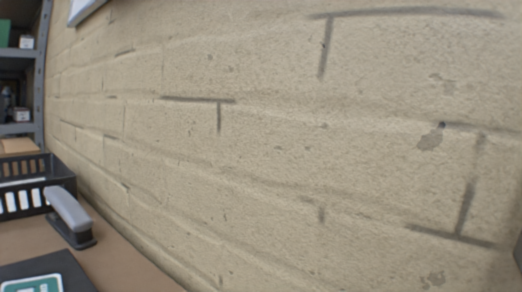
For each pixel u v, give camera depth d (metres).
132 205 0.365
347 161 0.170
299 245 0.198
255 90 0.210
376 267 0.162
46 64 0.798
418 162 0.143
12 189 0.314
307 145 0.187
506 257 0.111
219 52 0.230
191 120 0.261
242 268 0.238
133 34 0.328
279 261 0.211
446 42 0.125
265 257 0.219
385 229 0.158
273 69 0.198
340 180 0.174
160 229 0.321
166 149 0.292
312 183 0.187
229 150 0.232
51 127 0.742
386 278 0.158
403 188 0.149
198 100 0.252
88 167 0.486
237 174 0.229
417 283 0.145
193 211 0.273
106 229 0.365
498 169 0.114
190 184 0.271
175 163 0.284
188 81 0.259
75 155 0.548
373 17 0.149
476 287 0.121
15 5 0.857
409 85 0.142
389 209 0.155
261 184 0.215
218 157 0.242
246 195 0.225
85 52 0.466
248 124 0.217
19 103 1.855
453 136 0.129
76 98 0.514
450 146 0.131
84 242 0.304
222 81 0.231
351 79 0.163
